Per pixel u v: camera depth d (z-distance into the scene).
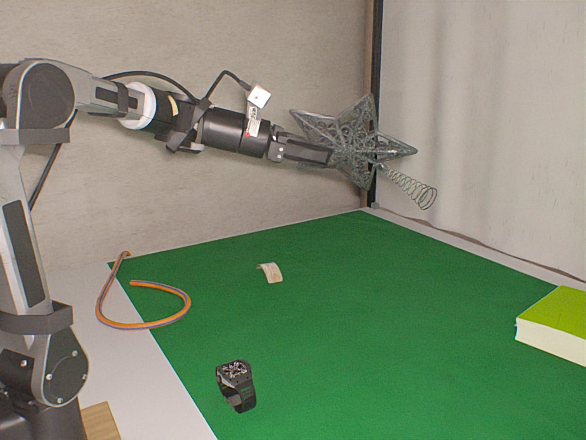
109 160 1.226
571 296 0.863
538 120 1.044
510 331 0.833
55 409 0.520
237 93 1.371
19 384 0.502
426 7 1.262
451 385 0.700
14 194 0.455
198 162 1.358
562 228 1.046
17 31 1.054
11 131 0.427
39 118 0.448
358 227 1.357
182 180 1.345
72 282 1.057
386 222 1.393
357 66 1.576
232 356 0.780
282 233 1.323
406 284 1.013
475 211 1.239
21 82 0.428
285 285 1.020
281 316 0.898
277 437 0.611
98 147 1.204
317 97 1.521
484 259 1.128
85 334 0.854
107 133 1.207
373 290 0.990
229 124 0.683
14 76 0.431
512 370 0.731
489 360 0.756
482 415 0.641
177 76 1.267
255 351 0.792
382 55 1.421
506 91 1.092
